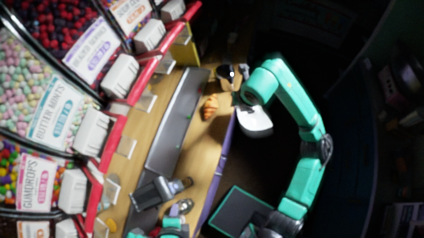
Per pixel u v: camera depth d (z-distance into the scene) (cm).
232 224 99.7
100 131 25.9
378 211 37.0
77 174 22.0
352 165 75.9
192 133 65.2
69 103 19.4
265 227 33.1
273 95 162.2
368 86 67.3
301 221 28.1
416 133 35.9
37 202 12.1
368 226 36.0
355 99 86.2
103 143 27.1
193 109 69.1
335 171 96.7
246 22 93.7
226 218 102.3
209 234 118.0
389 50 49.1
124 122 25.8
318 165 33.6
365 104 72.1
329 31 147.9
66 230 16.3
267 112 155.8
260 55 187.4
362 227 40.5
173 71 80.6
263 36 202.4
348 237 47.6
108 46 24.3
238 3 107.8
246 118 56.5
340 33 138.9
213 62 81.2
